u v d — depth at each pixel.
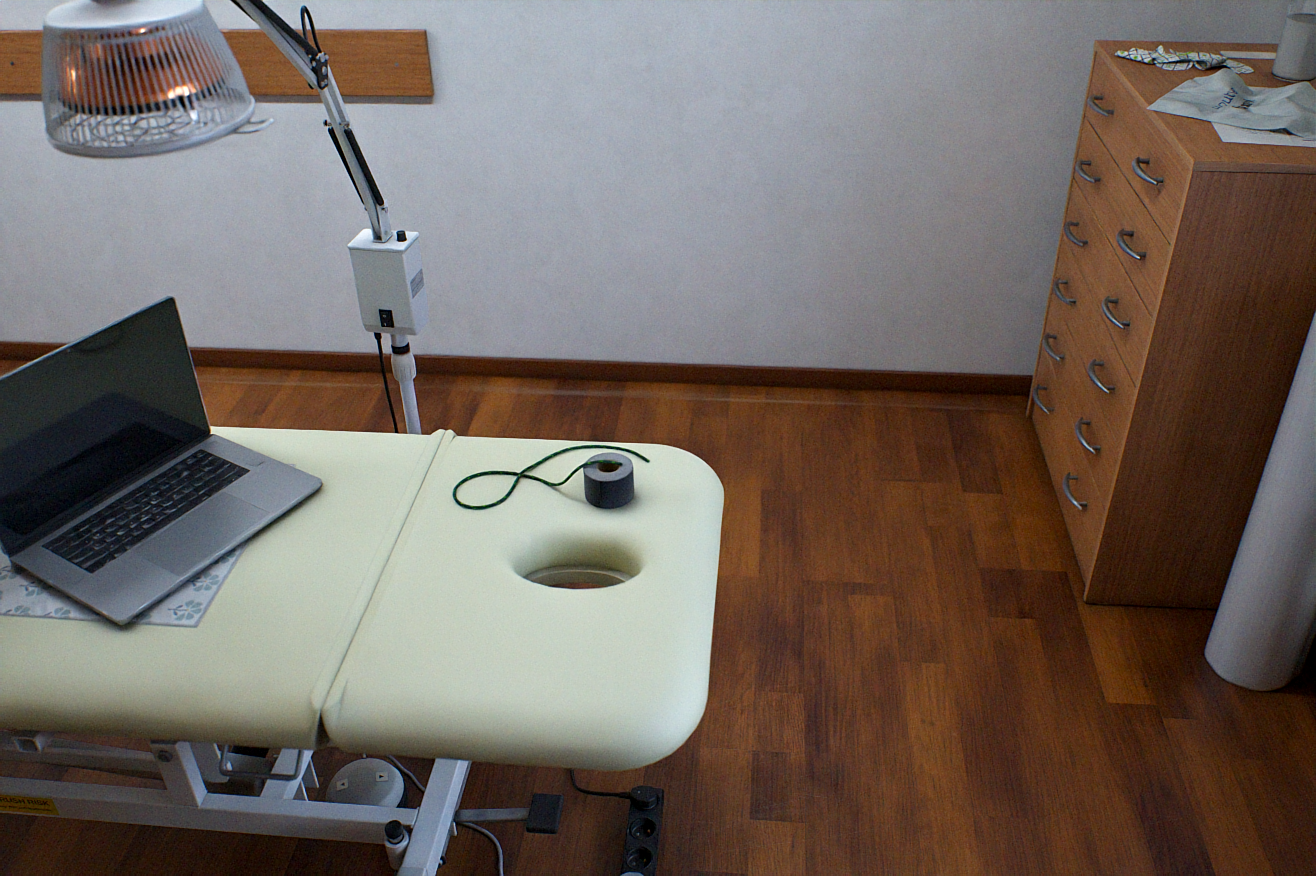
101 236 3.125
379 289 1.962
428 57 2.753
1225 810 1.980
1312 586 2.059
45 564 1.534
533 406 3.111
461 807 2.016
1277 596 2.083
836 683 2.249
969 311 3.007
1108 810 1.986
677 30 2.677
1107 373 2.331
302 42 1.580
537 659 1.399
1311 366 1.875
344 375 3.264
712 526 1.643
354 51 2.757
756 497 2.755
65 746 1.900
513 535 1.603
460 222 3.002
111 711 1.370
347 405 3.130
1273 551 2.047
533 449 1.775
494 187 2.939
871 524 2.662
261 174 2.979
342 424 3.051
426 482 1.712
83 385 1.579
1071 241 2.647
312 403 3.142
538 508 1.651
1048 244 2.883
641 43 2.702
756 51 2.687
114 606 1.463
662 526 1.612
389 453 1.772
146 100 1.211
